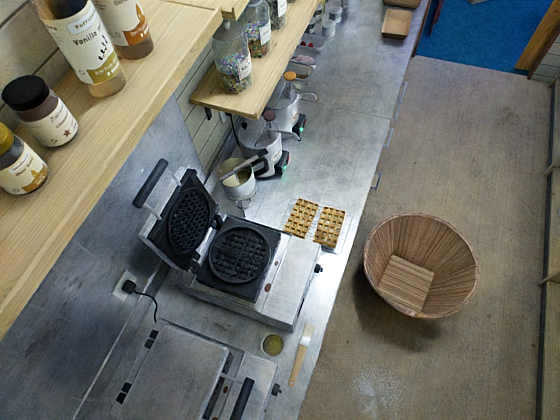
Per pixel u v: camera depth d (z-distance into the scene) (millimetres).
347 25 2123
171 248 1120
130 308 1280
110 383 1271
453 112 2947
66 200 624
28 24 681
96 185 632
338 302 2269
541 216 2475
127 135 671
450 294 2074
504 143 2777
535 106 2934
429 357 2094
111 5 678
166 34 823
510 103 2962
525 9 3510
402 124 2915
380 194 2621
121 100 731
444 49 3303
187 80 1226
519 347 2095
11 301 536
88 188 619
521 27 3391
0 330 532
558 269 2197
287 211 1559
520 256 2350
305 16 1441
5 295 548
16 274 564
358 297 2278
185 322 1358
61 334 989
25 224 605
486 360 2071
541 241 2391
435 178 2661
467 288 1980
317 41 2009
